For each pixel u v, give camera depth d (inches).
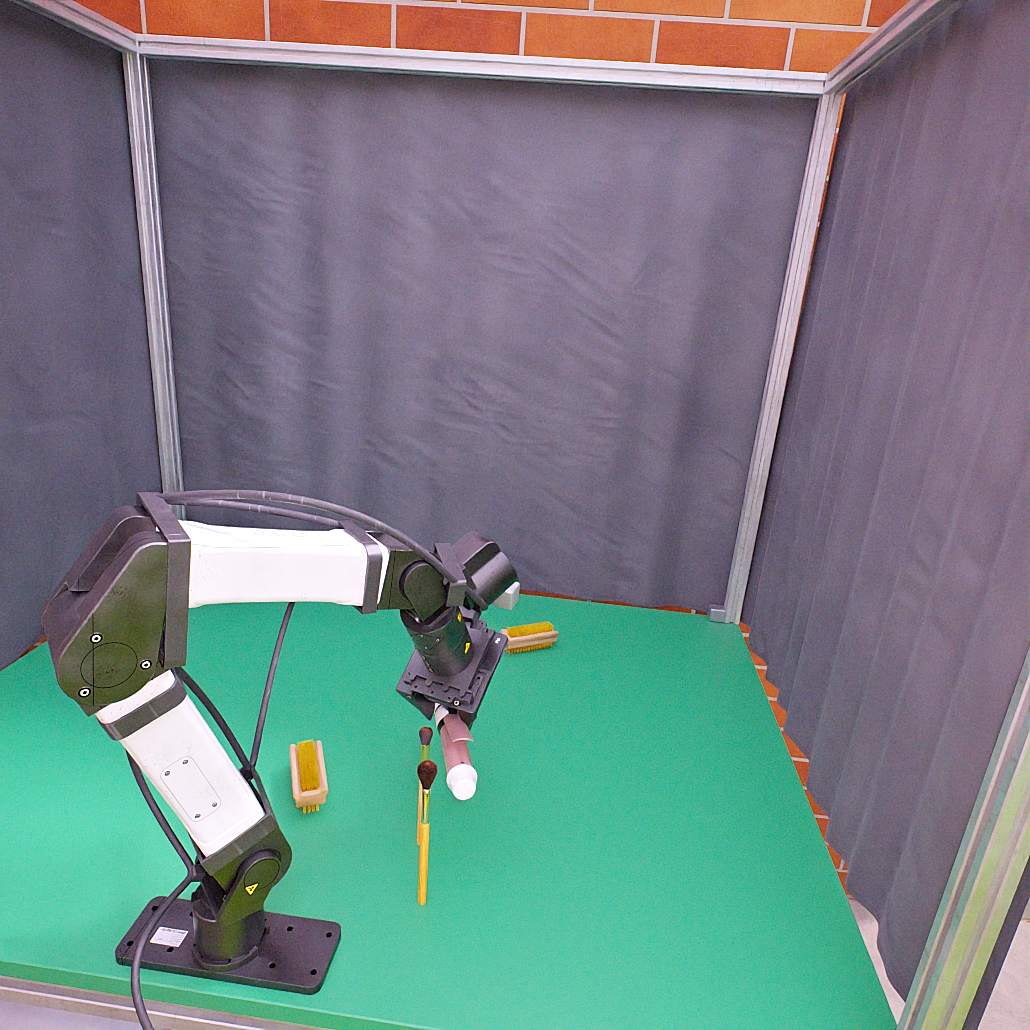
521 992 26.48
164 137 51.25
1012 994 60.26
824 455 43.00
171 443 56.73
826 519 41.37
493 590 28.47
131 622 19.62
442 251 51.64
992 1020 57.93
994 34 27.76
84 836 31.81
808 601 43.10
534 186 49.40
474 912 29.60
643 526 56.50
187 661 45.73
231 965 25.91
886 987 59.98
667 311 51.34
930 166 32.41
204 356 56.30
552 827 34.46
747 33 46.98
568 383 53.88
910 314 33.47
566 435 55.17
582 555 57.85
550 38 48.02
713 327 51.46
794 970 28.18
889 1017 26.64
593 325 52.30
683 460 54.62
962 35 30.72
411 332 53.48
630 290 50.87
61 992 27.28
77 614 19.86
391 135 49.35
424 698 32.28
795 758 64.27
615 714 43.76
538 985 26.79
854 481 37.26
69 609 20.22
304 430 57.32
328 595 24.07
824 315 44.89
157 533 20.13
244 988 25.83
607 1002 26.36
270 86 49.20
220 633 49.34
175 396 56.51
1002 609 23.17
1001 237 25.75
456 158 49.52
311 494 58.99
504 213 50.08
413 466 56.97
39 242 43.59
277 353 55.07
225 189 51.77
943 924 22.19
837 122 48.16
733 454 54.06
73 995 27.21
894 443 32.27
